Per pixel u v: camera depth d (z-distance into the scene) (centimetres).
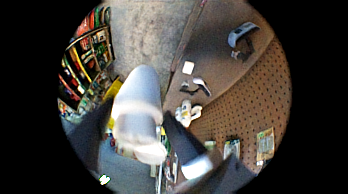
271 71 6.7
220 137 24.0
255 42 7.9
